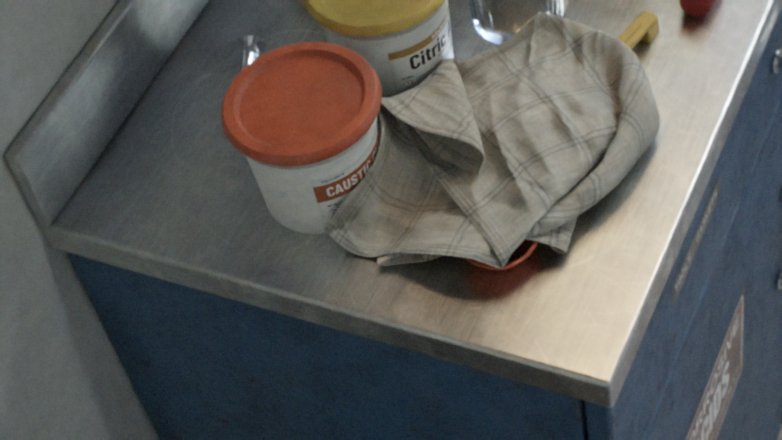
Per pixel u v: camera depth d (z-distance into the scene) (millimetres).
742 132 1299
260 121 1127
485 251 1103
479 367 1107
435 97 1183
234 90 1146
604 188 1130
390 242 1152
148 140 1265
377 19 1169
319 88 1138
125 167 1250
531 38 1239
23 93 1175
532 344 1084
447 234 1124
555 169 1122
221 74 1299
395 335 1123
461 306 1114
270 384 1289
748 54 1223
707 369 1401
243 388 1316
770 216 1515
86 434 1365
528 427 1164
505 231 1104
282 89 1144
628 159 1137
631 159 1140
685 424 1367
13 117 1171
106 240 1205
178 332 1288
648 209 1142
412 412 1222
